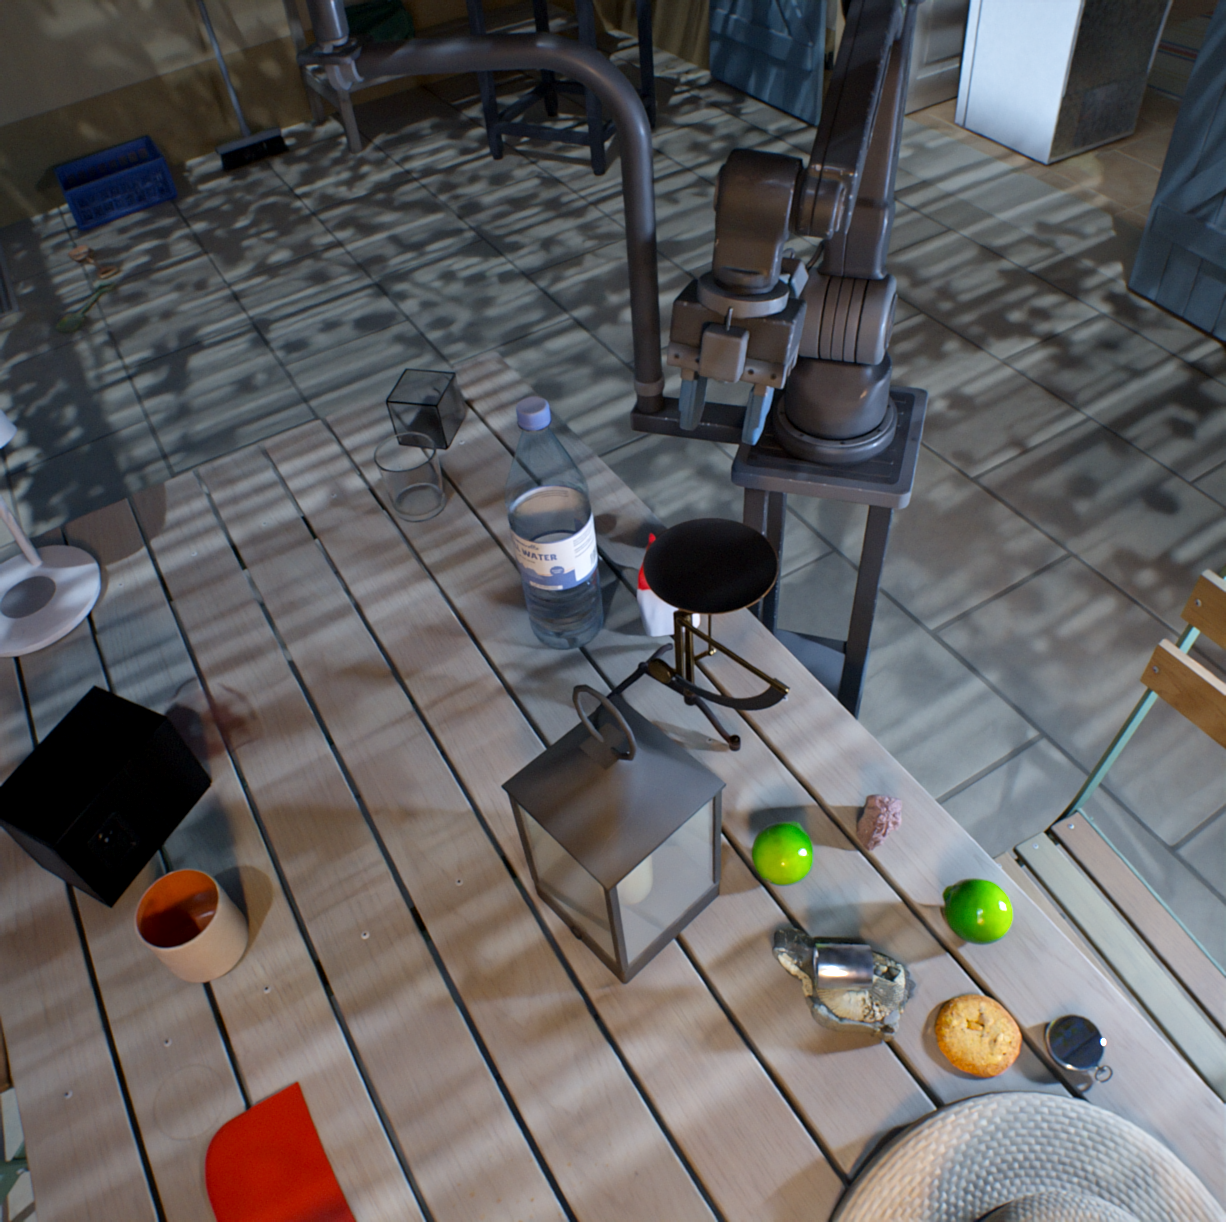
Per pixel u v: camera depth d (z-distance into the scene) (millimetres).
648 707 1078
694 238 3232
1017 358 2661
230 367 2952
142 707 981
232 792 1050
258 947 931
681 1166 778
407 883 963
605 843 736
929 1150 743
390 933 930
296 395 2825
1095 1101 777
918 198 3294
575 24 4036
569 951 904
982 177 3359
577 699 742
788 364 768
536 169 3673
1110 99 3325
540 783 776
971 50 3420
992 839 1741
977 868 923
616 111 929
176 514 1362
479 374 1525
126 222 3709
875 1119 787
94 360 3053
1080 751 1843
